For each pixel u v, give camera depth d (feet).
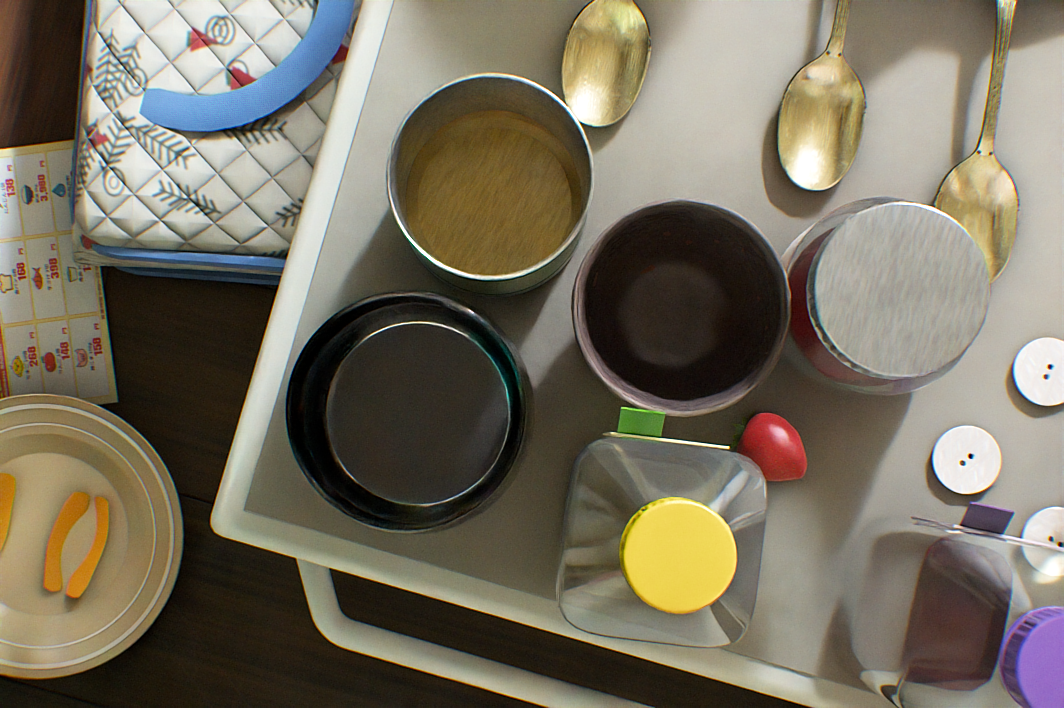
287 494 2.453
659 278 2.426
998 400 2.456
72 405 4.385
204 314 4.497
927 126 2.468
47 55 4.504
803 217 2.464
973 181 2.452
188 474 4.484
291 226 4.117
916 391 2.457
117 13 4.092
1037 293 2.461
